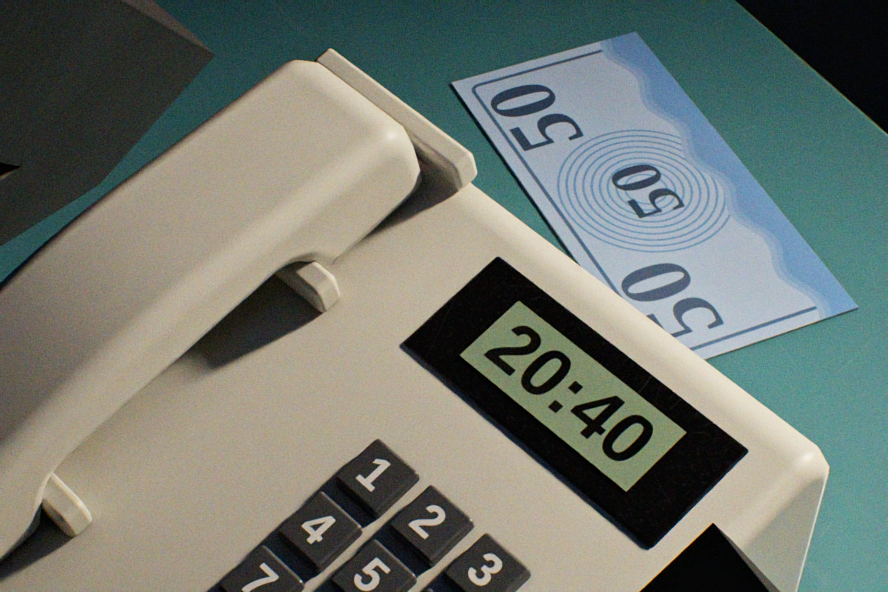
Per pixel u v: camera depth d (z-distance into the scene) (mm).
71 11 90
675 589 119
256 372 577
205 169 571
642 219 698
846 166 721
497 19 766
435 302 580
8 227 112
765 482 536
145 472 566
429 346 572
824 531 615
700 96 742
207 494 560
